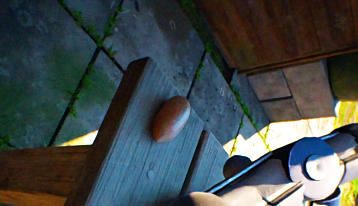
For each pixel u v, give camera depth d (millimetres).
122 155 216
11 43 851
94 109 1066
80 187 206
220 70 1605
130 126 219
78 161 290
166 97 244
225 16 1427
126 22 1138
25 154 363
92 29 1035
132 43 1167
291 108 1926
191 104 1461
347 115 3712
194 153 289
